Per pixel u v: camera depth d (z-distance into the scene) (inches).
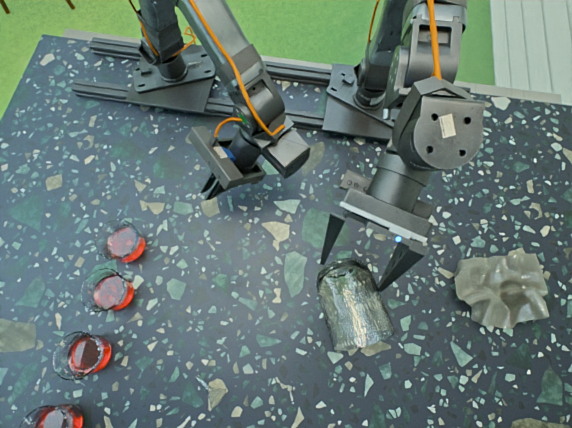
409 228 15.32
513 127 33.14
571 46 49.39
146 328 27.74
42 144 32.97
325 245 17.49
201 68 33.33
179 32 27.43
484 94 34.31
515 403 25.90
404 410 25.80
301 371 26.67
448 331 27.49
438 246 29.62
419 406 25.87
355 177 18.89
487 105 33.92
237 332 27.58
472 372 26.56
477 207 30.68
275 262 29.30
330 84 32.65
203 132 24.42
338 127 31.66
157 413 25.87
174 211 30.78
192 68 33.33
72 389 26.42
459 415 25.68
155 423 25.67
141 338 27.51
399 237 15.23
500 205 30.72
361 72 27.38
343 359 26.91
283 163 22.65
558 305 28.05
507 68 65.23
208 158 23.81
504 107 33.83
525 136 32.83
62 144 32.96
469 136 12.47
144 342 27.41
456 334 27.42
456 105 12.39
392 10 22.63
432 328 27.57
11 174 32.02
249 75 19.73
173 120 33.69
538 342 27.19
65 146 32.89
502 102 34.01
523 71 60.05
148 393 26.29
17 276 29.11
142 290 28.67
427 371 26.60
